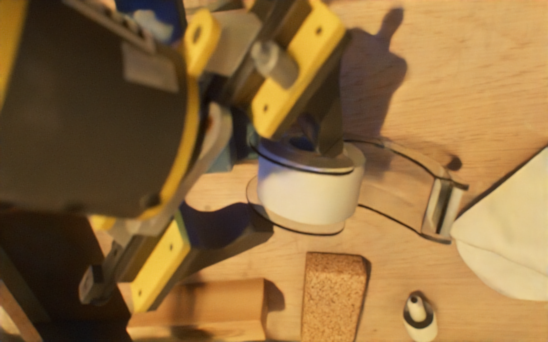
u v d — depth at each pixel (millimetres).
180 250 124
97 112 71
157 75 84
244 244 174
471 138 257
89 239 499
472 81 236
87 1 76
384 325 374
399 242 314
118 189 83
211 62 101
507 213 245
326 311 327
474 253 284
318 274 304
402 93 244
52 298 578
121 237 130
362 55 234
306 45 100
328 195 163
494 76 233
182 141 90
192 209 166
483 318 355
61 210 79
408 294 347
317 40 98
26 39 61
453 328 367
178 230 127
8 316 288
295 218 169
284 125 109
